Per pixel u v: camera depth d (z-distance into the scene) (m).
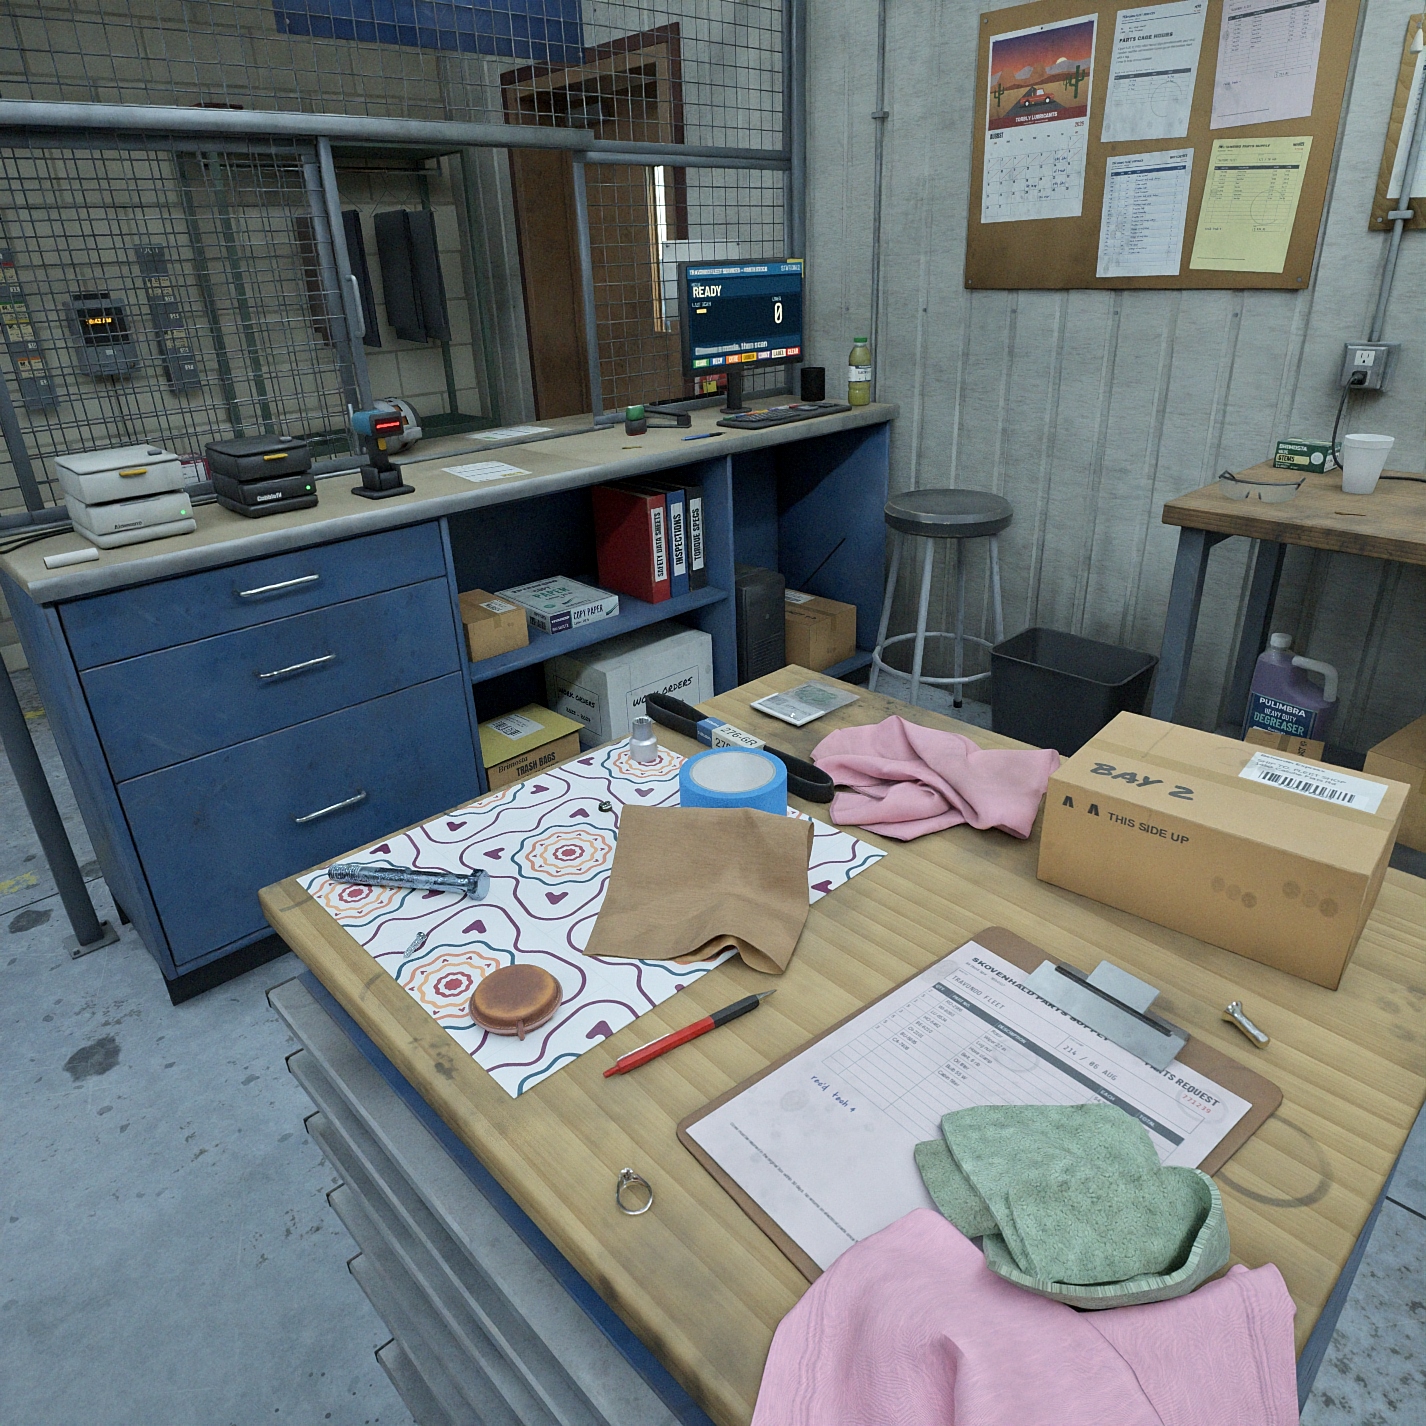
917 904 0.808
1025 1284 0.455
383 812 2.192
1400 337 2.117
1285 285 2.236
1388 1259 1.424
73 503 1.786
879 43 2.755
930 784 0.930
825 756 1.038
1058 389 2.734
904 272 2.962
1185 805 0.743
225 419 4.145
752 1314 0.498
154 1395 1.315
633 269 4.146
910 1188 0.556
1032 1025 0.670
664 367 4.197
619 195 4.067
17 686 3.718
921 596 2.728
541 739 2.595
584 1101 0.630
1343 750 2.403
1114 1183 0.509
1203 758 0.810
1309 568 2.398
